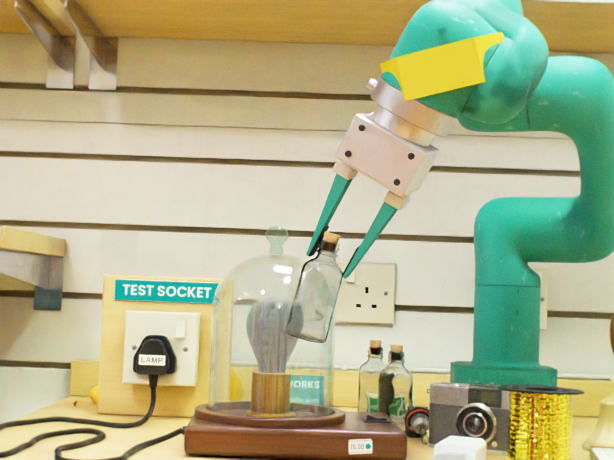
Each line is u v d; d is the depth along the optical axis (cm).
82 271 141.3
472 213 140.8
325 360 139.8
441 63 83.3
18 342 140.8
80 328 140.8
